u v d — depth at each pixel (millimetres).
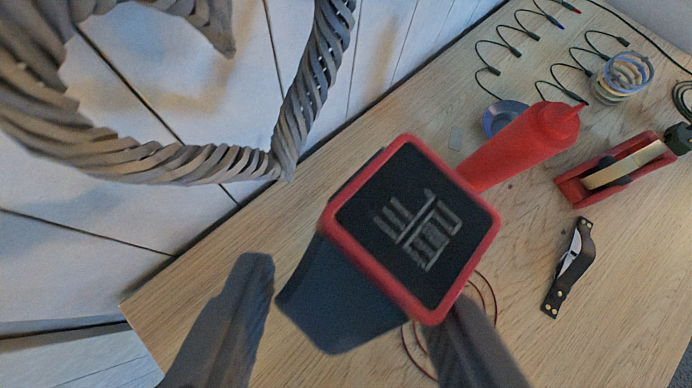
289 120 178
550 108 264
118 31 148
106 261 279
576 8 580
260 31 211
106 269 288
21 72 79
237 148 167
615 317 371
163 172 129
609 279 388
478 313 70
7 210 177
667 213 430
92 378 451
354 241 64
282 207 390
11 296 225
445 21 445
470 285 372
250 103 260
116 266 296
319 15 151
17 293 228
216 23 105
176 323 333
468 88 487
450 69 499
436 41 479
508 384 54
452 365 64
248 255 90
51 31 78
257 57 227
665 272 397
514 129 288
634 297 382
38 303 253
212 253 363
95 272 279
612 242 407
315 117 182
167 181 135
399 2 314
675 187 447
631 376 348
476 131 457
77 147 100
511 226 405
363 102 446
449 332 66
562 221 413
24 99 82
